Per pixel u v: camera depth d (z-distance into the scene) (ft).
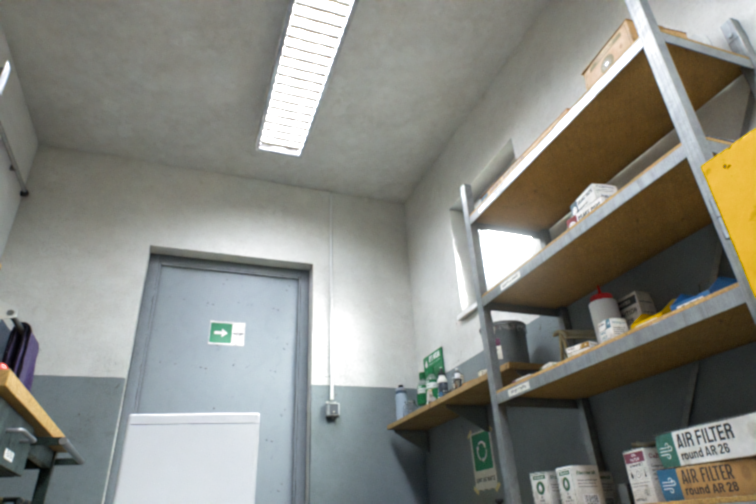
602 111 5.428
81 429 8.648
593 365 5.127
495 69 9.462
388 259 12.246
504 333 7.124
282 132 10.252
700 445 3.784
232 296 10.931
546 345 7.325
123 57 8.862
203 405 9.783
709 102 5.407
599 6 7.175
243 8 8.148
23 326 7.917
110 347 9.351
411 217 12.611
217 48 8.778
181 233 10.784
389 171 11.962
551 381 5.152
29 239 9.726
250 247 11.171
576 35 7.557
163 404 9.564
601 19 7.102
